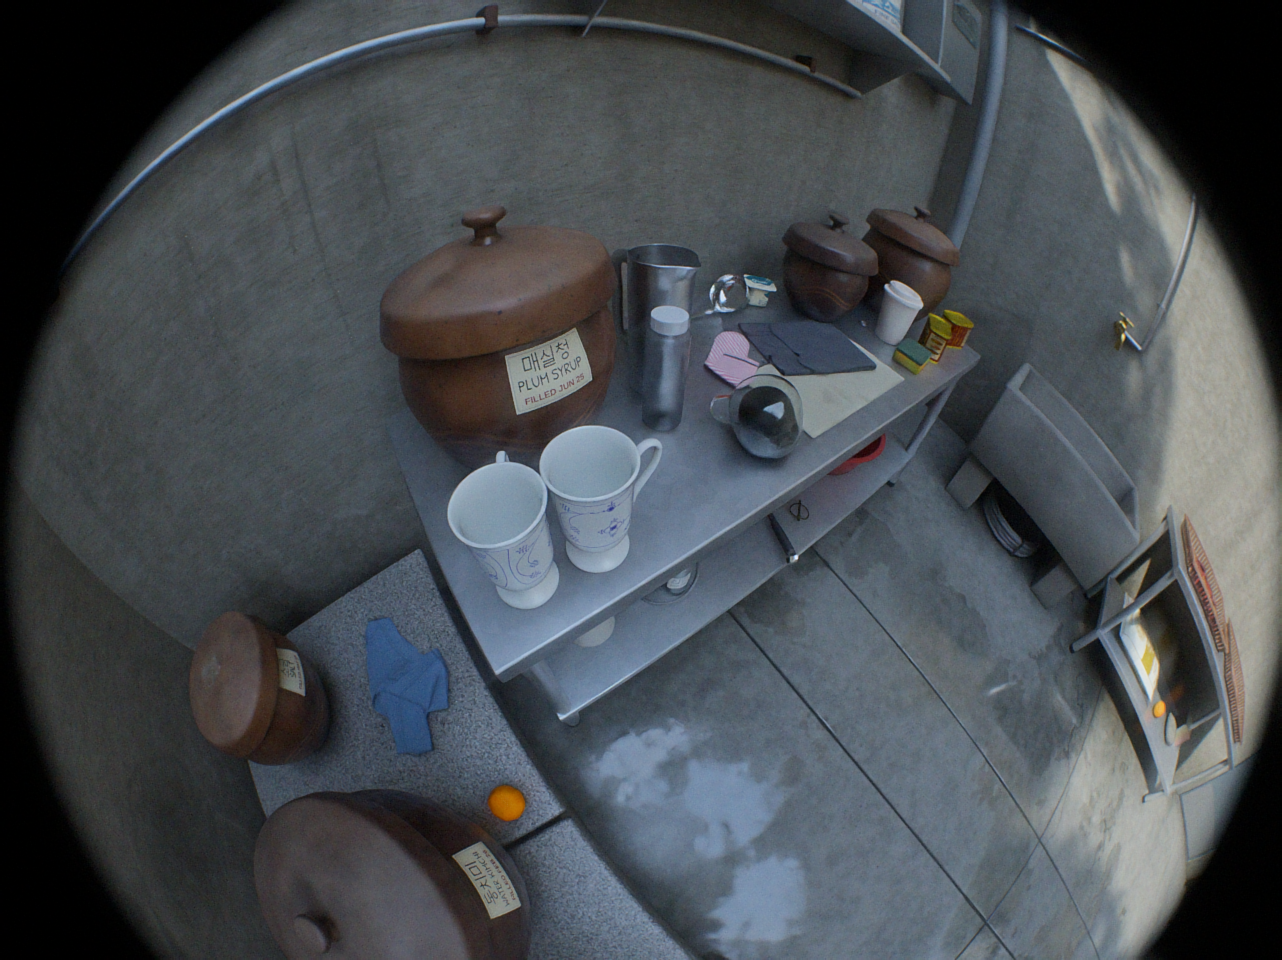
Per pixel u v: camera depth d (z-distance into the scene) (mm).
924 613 1069
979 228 905
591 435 385
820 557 1162
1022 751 813
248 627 440
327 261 370
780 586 1106
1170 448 557
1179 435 496
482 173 415
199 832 271
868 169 754
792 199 753
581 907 492
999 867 623
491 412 361
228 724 350
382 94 219
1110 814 577
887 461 1157
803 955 586
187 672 484
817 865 721
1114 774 666
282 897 181
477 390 343
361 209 347
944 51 270
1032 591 1111
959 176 815
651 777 846
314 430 540
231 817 389
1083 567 852
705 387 626
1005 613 1066
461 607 426
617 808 804
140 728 254
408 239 431
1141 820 474
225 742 339
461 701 669
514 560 341
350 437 602
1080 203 449
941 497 1311
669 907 678
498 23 190
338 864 227
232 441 426
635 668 821
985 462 1099
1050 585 1024
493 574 360
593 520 367
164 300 192
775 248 863
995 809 731
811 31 327
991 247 914
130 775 169
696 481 526
